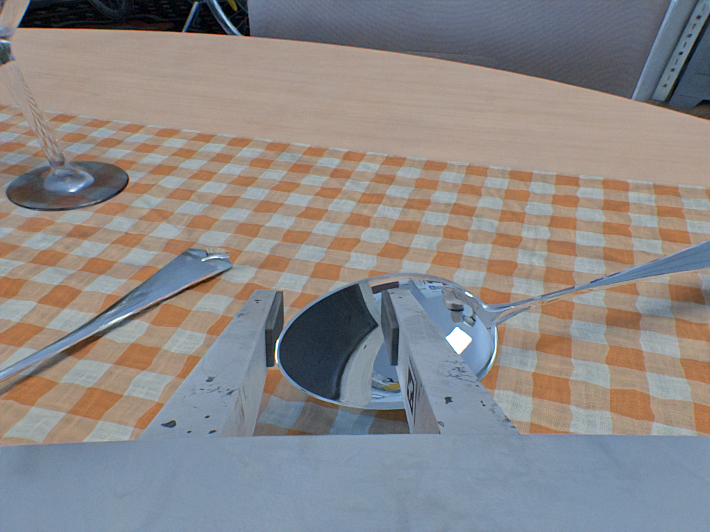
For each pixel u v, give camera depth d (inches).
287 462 2.20
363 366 6.72
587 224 11.36
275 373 8.28
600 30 22.31
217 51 20.10
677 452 2.32
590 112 15.79
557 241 10.90
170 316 9.22
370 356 6.87
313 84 17.69
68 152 13.90
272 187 12.61
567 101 16.43
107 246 10.83
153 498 2.01
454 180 12.82
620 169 13.21
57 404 7.90
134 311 9.04
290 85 17.62
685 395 7.91
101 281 9.90
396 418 7.64
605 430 7.51
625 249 10.68
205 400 3.99
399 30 24.54
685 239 10.92
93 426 7.60
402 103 16.48
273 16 24.83
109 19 116.72
